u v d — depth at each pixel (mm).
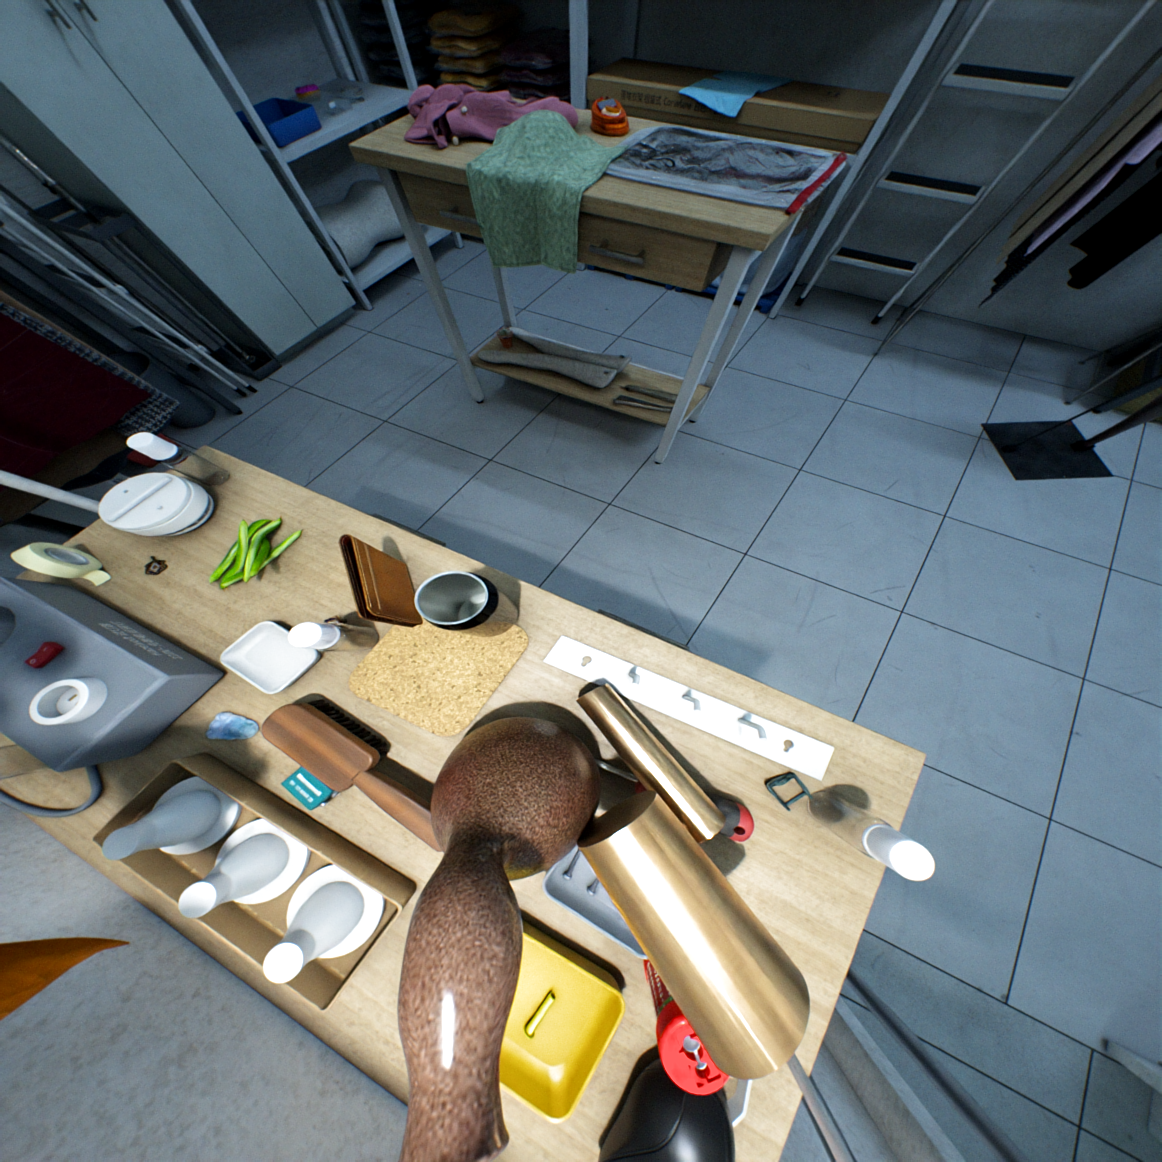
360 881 273
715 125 1289
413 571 400
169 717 333
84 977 241
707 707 338
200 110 1114
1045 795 1008
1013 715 1087
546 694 348
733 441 1501
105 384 587
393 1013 265
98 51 940
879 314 1713
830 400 1576
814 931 278
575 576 1285
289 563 406
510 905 158
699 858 212
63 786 326
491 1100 114
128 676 306
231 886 257
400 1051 258
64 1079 200
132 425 659
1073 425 1493
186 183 1175
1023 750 1051
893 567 1275
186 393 1487
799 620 1209
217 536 422
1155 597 1215
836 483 1413
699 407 1442
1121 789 1010
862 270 1743
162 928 284
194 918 267
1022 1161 263
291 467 1495
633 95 1302
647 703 340
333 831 309
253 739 338
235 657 360
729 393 1604
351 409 1611
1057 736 1063
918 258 1625
